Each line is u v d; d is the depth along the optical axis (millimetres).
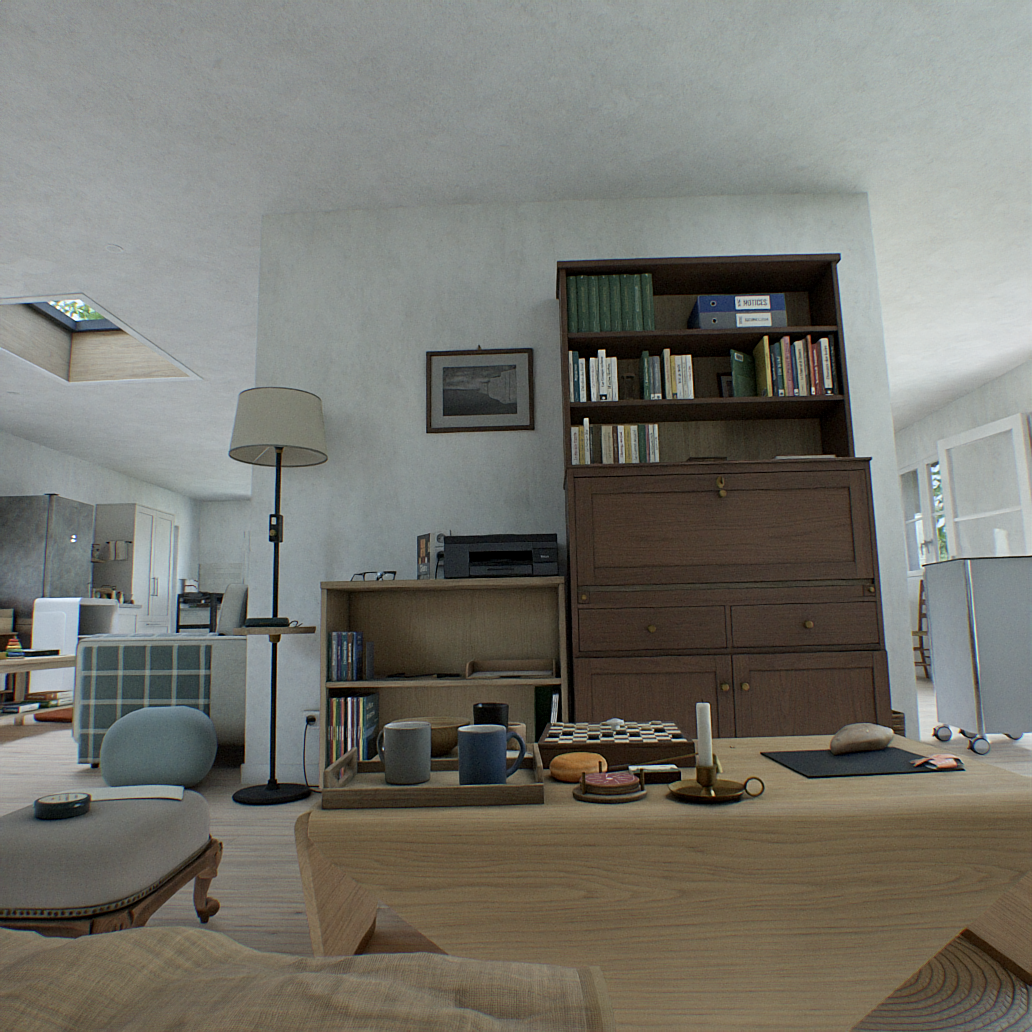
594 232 3254
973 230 3558
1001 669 3215
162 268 3797
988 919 1288
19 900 1144
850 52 2401
